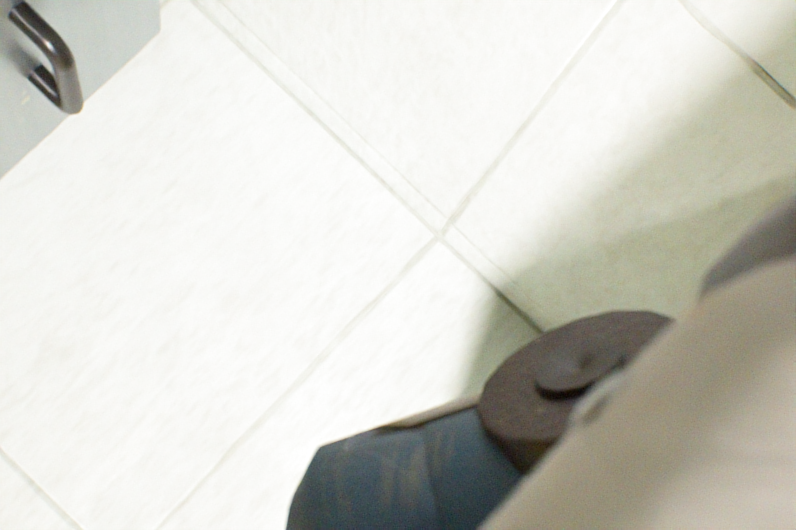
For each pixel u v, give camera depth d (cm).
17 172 92.7
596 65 61.9
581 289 83.9
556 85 66.3
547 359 7.4
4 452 88.9
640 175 66.8
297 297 93.8
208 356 92.1
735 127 57.2
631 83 60.8
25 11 61.0
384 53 78.9
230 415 91.5
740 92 55.0
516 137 74.3
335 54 84.7
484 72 71.0
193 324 92.3
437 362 94.3
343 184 95.9
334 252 94.8
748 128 56.5
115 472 89.6
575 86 64.8
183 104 95.4
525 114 71.2
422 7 70.7
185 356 91.8
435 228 95.7
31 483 88.7
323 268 94.5
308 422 92.1
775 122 54.7
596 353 7.3
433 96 78.4
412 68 77.6
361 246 95.2
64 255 92.0
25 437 89.2
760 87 53.7
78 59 72.7
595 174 70.4
